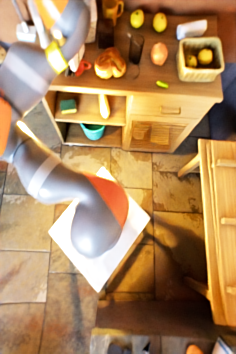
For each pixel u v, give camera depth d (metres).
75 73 0.840
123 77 0.919
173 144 1.441
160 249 1.481
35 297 1.353
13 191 1.511
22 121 1.651
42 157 0.586
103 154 1.630
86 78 0.904
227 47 1.207
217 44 0.924
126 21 0.999
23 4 1.036
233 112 1.424
